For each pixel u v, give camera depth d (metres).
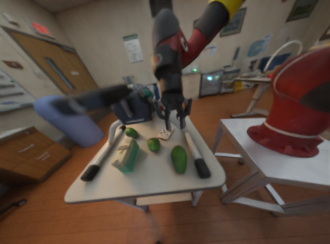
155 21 0.191
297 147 0.307
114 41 2.121
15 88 1.179
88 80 2.391
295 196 0.568
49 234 0.624
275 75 0.255
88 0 1.696
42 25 1.565
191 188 0.195
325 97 0.148
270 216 0.517
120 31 2.019
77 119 1.281
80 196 0.223
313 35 2.097
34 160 0.955
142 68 2.510
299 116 0.269
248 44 2.287
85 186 0.244
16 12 1.310
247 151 0.349
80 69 2.205
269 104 1.637
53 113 1.079
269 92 2.131
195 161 0.226
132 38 2.102
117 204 0.706
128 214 0.640
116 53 2.267
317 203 0.343
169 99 0.210
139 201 0.492
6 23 1.203
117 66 2.449
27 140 0.931
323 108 0.158
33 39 1.440
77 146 1.577
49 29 1.692
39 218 0.719
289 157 0.302
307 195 0.562
